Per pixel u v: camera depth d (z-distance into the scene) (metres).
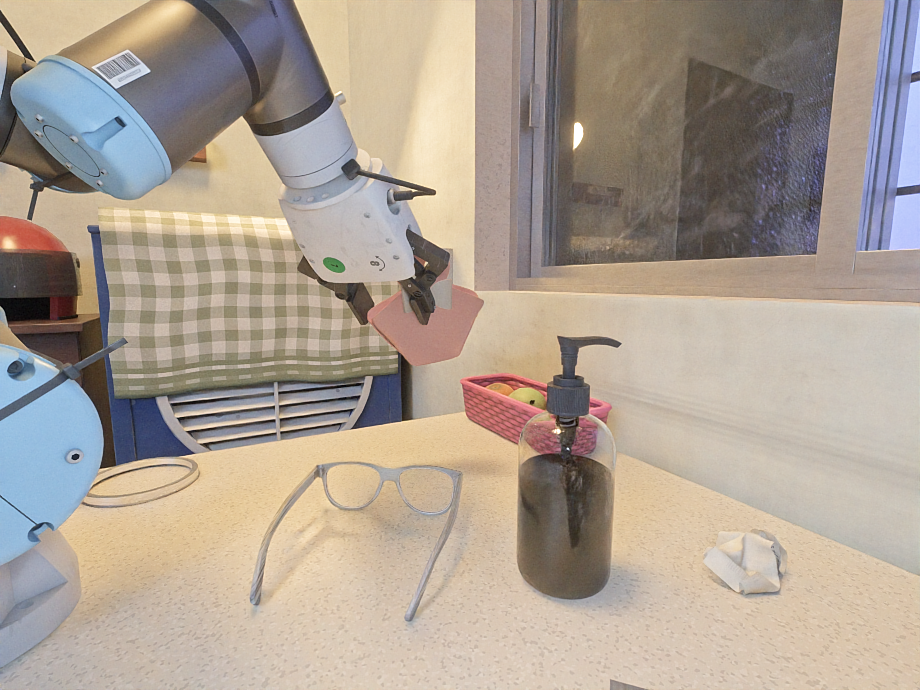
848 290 0.456
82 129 0.197
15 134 0.256
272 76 0.270
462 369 0.997
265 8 0.252
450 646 0.276
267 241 0.998
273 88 0.277
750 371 0.462
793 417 0.430
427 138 1.073
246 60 0.249
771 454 0.450
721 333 0.486
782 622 0.295
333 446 0.611
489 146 0.908
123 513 0.435
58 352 1.003
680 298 0.525
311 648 0.275
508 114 0.920
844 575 0.343
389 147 1.288
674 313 0.533
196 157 1.340
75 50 0.203
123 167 0.211
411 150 1.157
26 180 1.211
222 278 0.965
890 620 0.297
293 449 0.601
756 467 0.463
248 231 0.984
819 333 0.407
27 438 0.179
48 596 0.288
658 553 0.370
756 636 0.284
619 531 0.403
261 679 0.253
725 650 0.273
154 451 0.957
